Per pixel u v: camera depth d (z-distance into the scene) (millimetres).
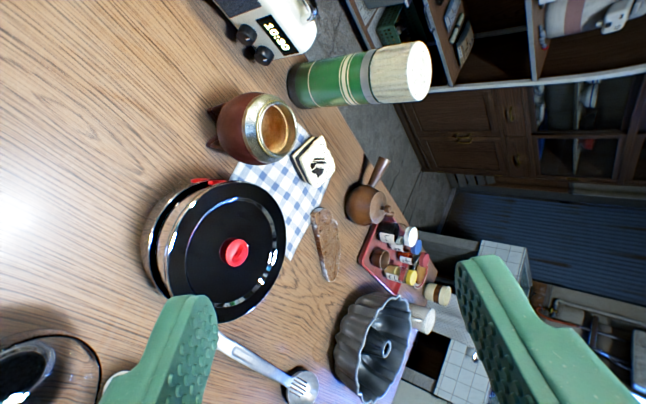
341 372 820
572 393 61
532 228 2866
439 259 2686
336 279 832
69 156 400
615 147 2095
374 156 2207
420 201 2804
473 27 2015
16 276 377
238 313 486
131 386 79
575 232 2686
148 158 468
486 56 1927
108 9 410
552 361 66
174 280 408
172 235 400
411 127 2368
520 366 67
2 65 351
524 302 79
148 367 83
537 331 71
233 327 614
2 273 369
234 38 543
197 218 419
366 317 805
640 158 2003
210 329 107
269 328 682
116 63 424
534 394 62
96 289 439
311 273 758
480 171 2437
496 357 77
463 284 94
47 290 399
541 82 1577
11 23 354
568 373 64
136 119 450
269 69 602
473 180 3106
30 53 364
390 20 1810
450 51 1745
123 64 430
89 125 411
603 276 2450
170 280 404
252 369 634
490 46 1953
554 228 2779
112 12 413
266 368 654
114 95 427
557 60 1671
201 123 519
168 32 466
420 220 2849
